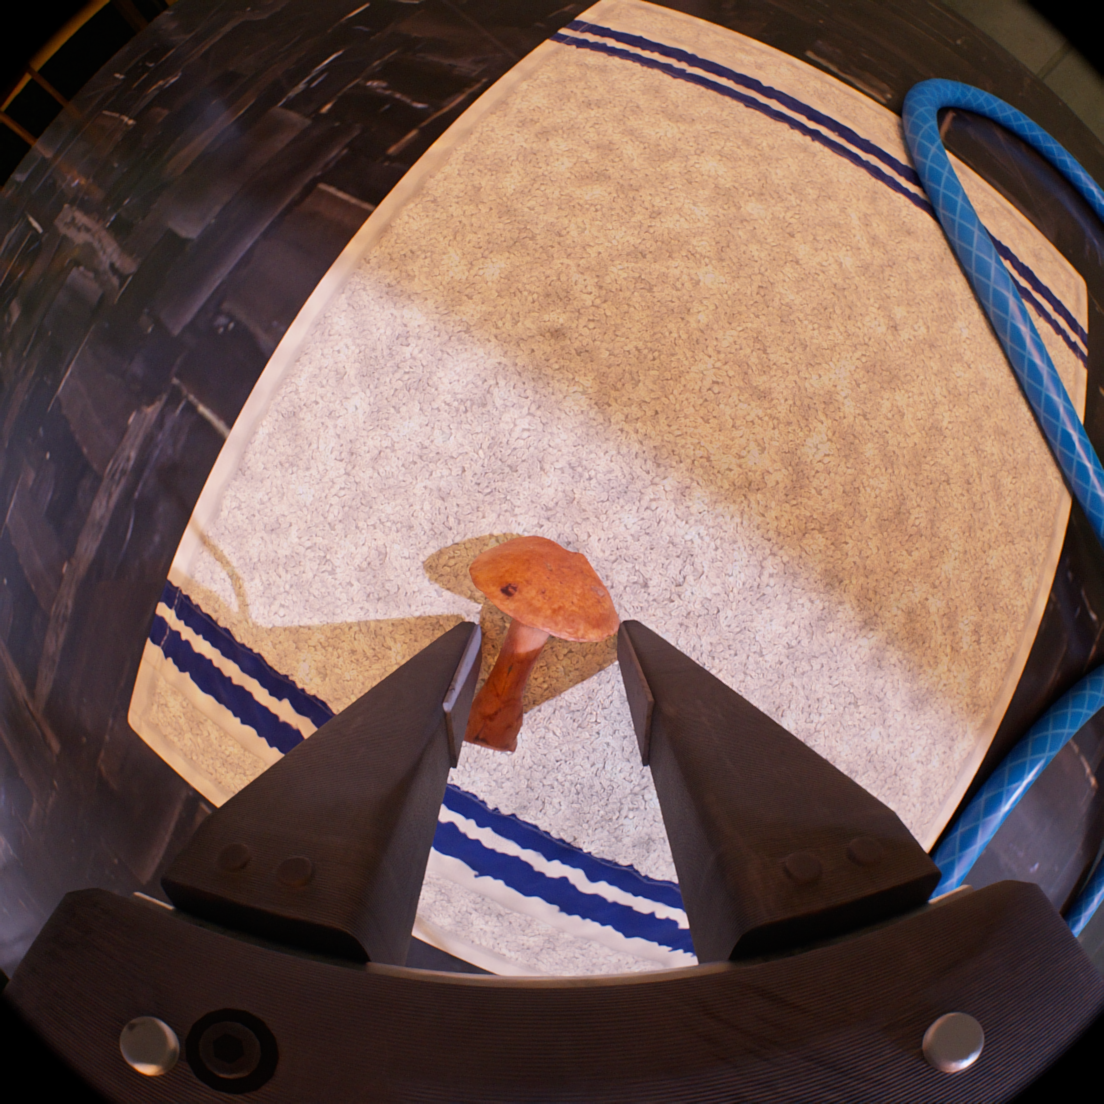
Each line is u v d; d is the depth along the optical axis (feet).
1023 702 0.440
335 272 0.463
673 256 0.455
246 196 0.487
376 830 0.168
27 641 0.473
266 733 0.446
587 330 0.454
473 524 0.449
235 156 0.492
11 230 0.517
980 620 0.433
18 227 0.515
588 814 0.437
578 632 0.338
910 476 0.441
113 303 0.488
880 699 0.434
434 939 0.434
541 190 0.461
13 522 0.481
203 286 0.482
